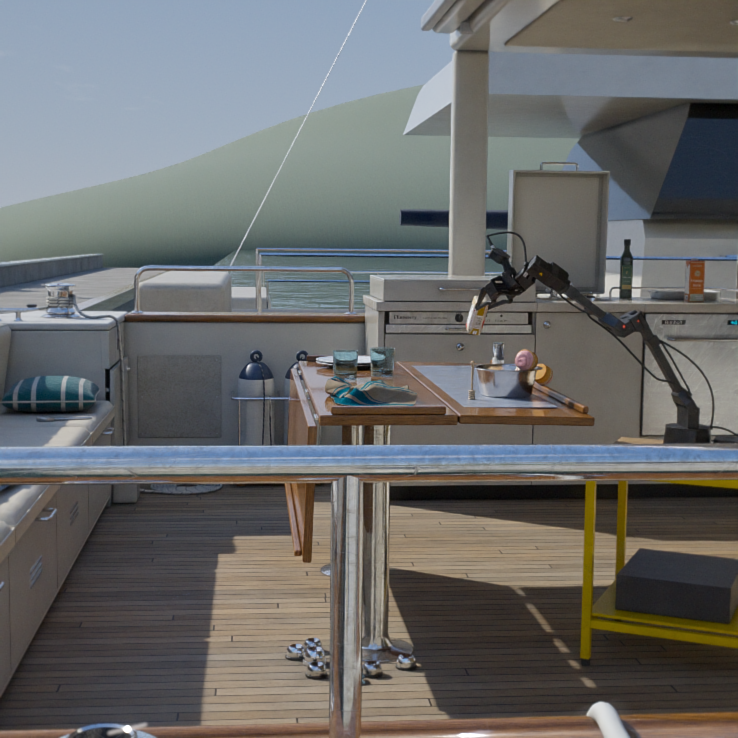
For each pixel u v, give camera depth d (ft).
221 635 11.851
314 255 25.069
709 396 18.174
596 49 19.478
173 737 2.967
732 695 10.425
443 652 11.433
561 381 17.940
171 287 26.805
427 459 2.636
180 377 19.428
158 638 11.742
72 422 15.147
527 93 26.374
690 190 27.093
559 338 17.866
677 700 10.297
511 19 16.928
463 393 11.851
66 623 12.166
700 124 27.164
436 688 10.512
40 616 11.591
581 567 14.474
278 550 15.108
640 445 2.704
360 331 19.631
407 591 13.406
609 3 15.516
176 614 12.496
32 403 15.750
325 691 10.413
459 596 13.239
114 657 11.198
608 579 13.971
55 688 10.414
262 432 18.823
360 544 2.659
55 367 17.242
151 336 19.332
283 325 19.506
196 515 16.964
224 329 19.426
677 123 27.668
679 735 3.013
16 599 10.404
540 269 10.914
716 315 18.048
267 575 13.981
